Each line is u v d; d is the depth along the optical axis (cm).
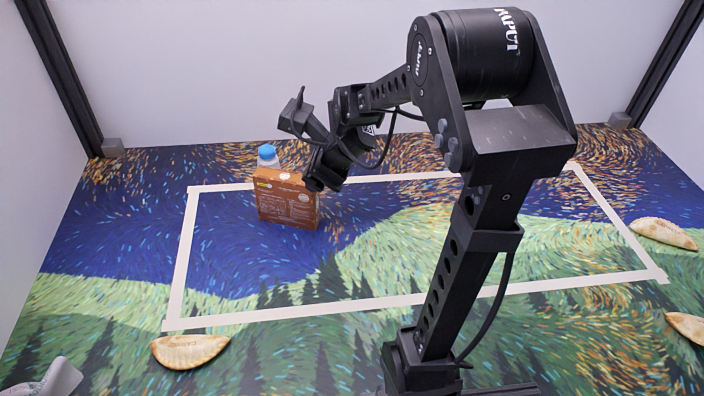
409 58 36.0
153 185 106.6
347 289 86.9
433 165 114.6
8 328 77.7
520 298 86.4
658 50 115.6
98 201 102.3
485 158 28.4
